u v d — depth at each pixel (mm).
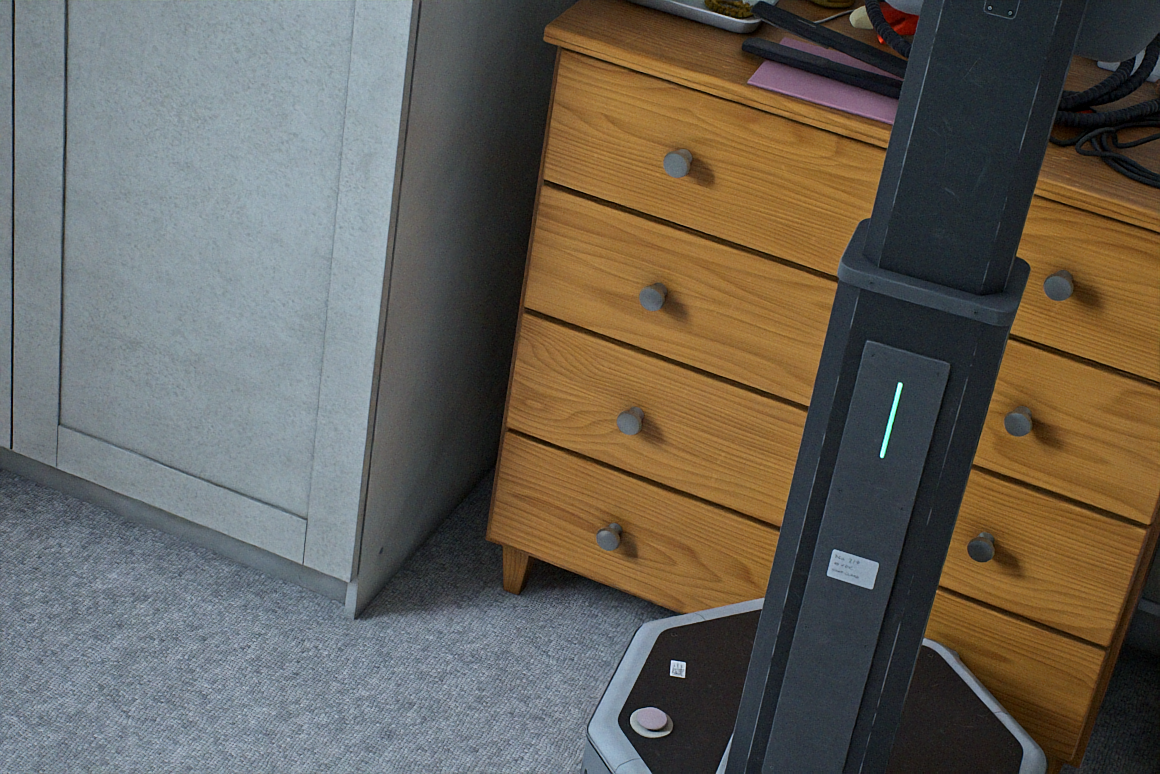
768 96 2492
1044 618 2658
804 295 2594
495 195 2903
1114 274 2429
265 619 2913
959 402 2034
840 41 2518
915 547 2122
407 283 2713
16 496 3060
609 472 2821
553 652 2940
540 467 2861
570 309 2734
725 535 2792
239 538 2923
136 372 2872
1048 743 2736
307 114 2586
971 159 1936
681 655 2558
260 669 2829
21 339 2919
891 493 2100
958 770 2460
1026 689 2713
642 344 2714
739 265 2611
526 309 2773
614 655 2954
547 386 2800
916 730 2507
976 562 2662
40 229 2822
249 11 2555
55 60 2692
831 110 2480
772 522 2754
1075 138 2493
